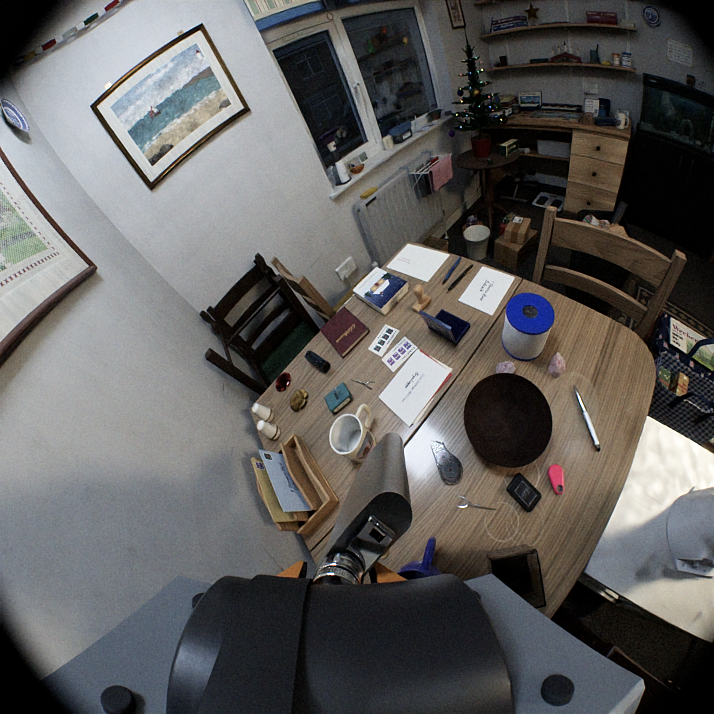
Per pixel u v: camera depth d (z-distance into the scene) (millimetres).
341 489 499
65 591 74
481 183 2163
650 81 505
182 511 288
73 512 132
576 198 1433
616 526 300
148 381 416
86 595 91
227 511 378
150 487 264
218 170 853
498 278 634
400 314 717
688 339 568
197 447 435
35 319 176
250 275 1139
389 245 1595
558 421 388
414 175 1465
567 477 332
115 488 207
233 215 989
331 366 716
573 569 251
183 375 574
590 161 1155
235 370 790
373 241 1495
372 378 631
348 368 684
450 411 499
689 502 202
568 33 807
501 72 1468
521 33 1071
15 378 122
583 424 362
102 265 457
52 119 278
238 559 312
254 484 524
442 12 993
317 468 536
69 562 96
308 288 797
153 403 391
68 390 208
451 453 451
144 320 542
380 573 91
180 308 867
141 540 194
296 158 1050
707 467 217
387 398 573
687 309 778
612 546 285
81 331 287
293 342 1312
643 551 241
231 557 303
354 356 700
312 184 1170
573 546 270
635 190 1055
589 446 337
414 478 454
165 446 350
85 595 90
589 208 1389
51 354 199
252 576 306
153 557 193
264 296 1227
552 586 253
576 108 1150
